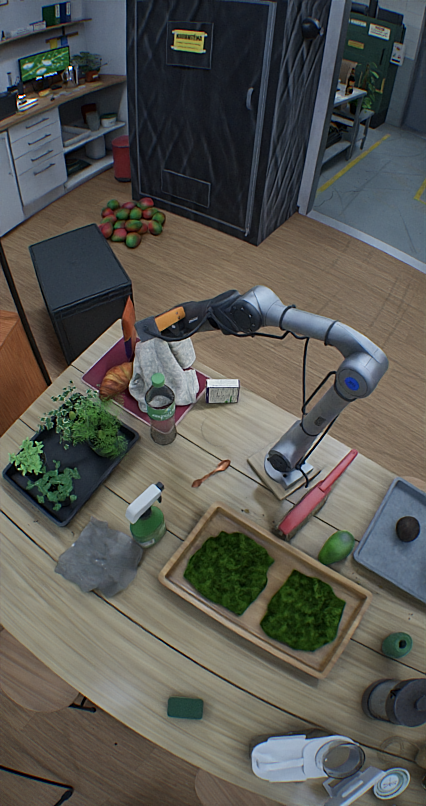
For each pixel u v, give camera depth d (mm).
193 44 1795
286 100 1983
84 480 1045
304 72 1939
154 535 921
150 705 761
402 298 2624
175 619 879
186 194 2761
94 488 1002
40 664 1021
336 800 580
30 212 2934
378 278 2713
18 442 1091
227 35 1674
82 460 1074
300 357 2286
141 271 2596
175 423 1148
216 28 1657
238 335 807
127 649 831
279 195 2666
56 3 2038
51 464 1061
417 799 590
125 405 1169
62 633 835
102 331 2086
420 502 1054
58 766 1127
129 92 2281
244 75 1855
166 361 1086
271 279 2614
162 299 2466
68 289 1892
